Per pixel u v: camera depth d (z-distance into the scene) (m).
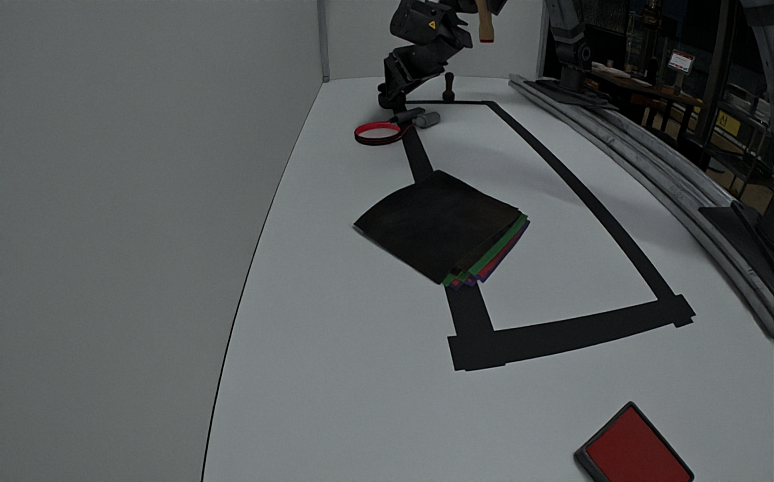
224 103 0.255
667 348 0.217
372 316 0.267
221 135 0.253
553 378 0.214
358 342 0.248
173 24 0.156
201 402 0.185
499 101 0.753
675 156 0.452
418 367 0.230
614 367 0.213
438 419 0.198
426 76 0.581
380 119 0.633
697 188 0.410
